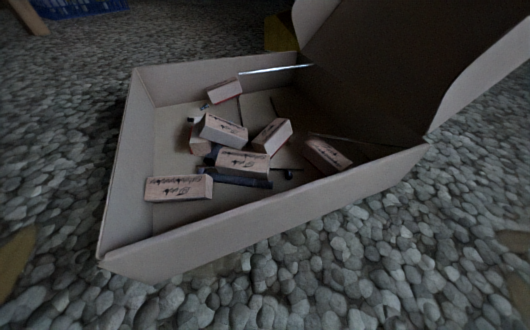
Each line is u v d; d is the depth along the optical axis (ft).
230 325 0.498
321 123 1.122
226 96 1.193
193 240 0.452
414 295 0.560
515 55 0.517
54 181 0.782
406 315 0.527
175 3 3.651
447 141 1.064
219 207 0.722
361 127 0.930
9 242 0.614
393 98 0.779
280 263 0.604
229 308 0.522
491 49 0.451
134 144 0.709
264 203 0.471
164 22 2.628
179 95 1.168
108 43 1.953
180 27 2.483
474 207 0.775
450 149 1.018
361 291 0.561
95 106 1.165
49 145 0.922
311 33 1.194
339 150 0.967
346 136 1.047
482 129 1.158
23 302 0.514
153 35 2.200
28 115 1.078
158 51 1.852
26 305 0.510
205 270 0.581
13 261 0.577
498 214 0.757
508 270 0.617
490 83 0.578
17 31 2.106
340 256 0.626
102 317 0.499
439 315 0.530
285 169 0.836
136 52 1.811
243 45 2.079
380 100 0.812
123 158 0.593
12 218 0.670
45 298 0.522
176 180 0.658
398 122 0.745
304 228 0.686
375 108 0.826
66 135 0.976
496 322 0.524
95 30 2.245
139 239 0.549
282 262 0.607
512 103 1.402
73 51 1.766
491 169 0.927
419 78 0.738
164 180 0.657
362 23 0.989
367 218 0.723
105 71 1.504
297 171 0.837
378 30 0.916
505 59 0.511
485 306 0.548
